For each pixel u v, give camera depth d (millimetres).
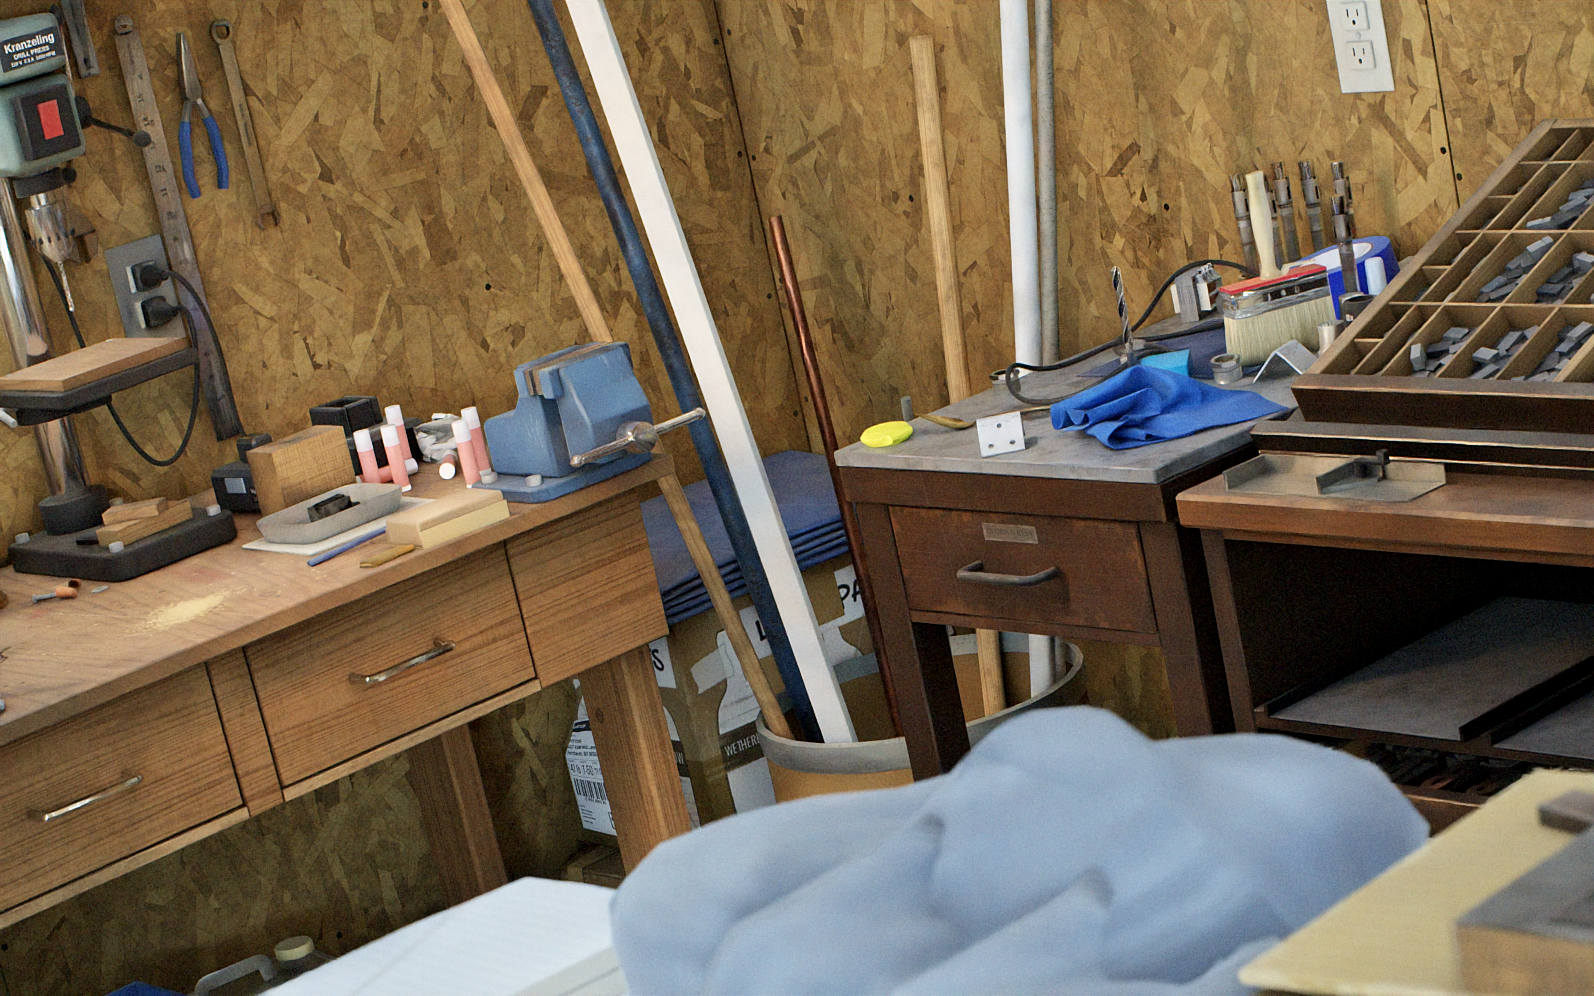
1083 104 3792
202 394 3777
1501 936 936
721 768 3920
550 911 1481
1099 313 3902
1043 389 3409
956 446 3255
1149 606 3121
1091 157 3815
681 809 3632
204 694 3189
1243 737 1215
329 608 3231
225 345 3787
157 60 3677
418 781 3938
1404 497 2864
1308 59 3537
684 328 3410
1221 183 3692
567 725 4174
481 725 4090
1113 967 1089
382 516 3461
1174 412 3200
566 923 1462
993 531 3232
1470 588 3254
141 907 3818
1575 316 2949
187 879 3852
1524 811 1074
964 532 3263
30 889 3096
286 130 3797
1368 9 3452
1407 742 2956
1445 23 3393
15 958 3722
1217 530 3019
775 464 4241
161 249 3713
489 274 4006
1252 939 1095
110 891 3789
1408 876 1043
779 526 3512
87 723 3111
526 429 3408
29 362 3530
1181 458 3052
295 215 3821
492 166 3986
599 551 3468
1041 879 1119
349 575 3266
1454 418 2935
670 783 3617
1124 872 1112
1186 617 3092
